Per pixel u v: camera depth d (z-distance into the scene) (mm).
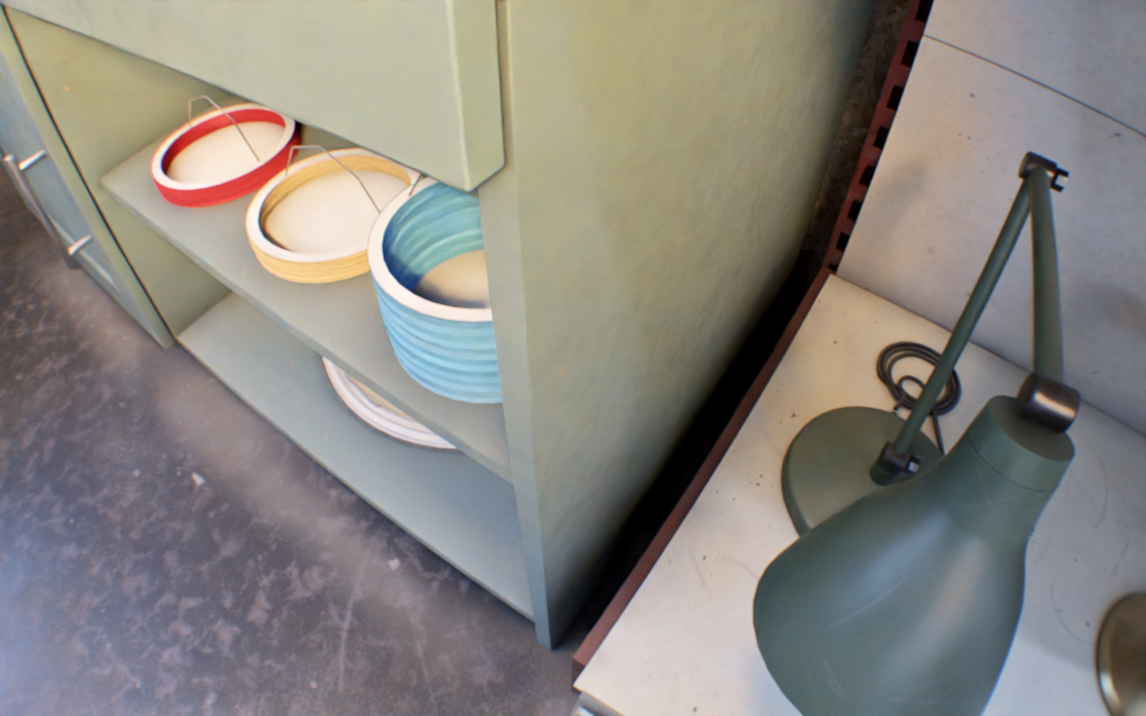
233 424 831
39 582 656
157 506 744
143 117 622
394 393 440
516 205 214
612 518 597
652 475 673
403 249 469
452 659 655
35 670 584
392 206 442
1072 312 614
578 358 328
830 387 671
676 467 796
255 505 757
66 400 839
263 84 216
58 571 670
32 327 930
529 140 201
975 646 264
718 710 465
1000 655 273
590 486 469
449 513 663
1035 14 461
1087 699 448
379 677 636
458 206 491
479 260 523
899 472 537
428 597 699
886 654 275
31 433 796
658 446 625
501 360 290
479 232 517
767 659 322
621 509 614
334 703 614
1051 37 464
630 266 332
